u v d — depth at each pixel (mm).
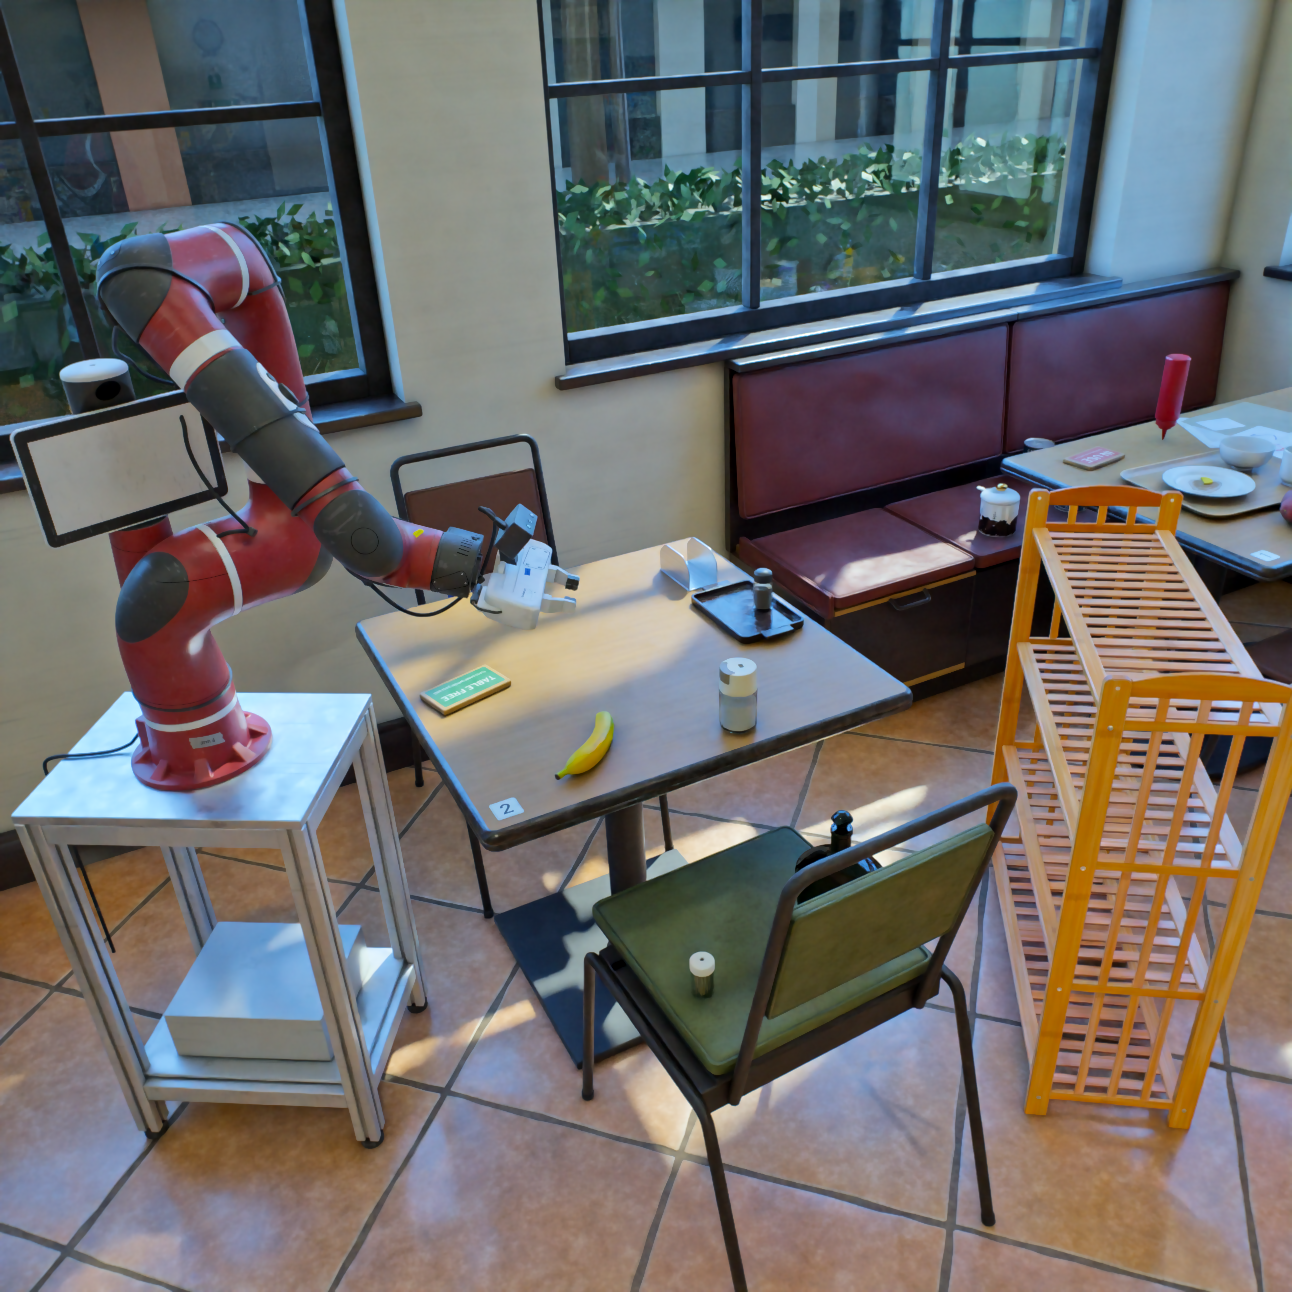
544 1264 1746
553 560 2637
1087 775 1592
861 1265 1724
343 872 2580
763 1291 1695
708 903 1760
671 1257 1747
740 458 2943
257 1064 1923
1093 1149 1881
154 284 1292
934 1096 1985
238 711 1720
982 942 2307
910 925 1440
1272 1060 2022
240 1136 1972
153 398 1492
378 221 2352
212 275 1364
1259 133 3364
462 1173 1890
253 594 1564
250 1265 1764
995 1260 1722
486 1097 2022
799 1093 2003
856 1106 1974
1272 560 2181
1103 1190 1816
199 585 1504
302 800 1626
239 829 1603
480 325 2548
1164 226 3399
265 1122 1995
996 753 2396
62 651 2427
